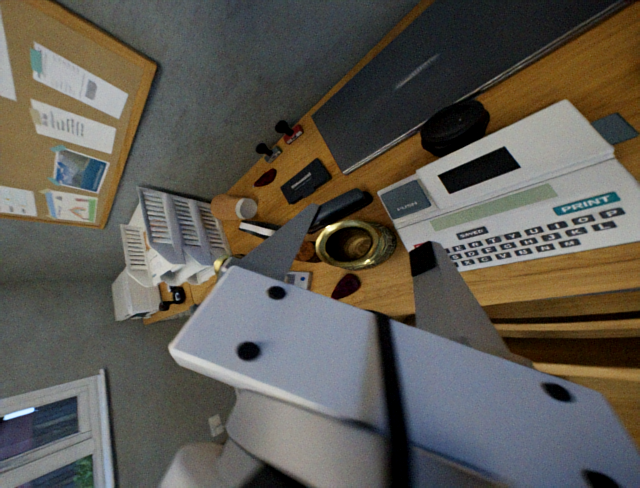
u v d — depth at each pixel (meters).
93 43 0.332
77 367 1.254
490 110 0.293
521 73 0.273
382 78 0.370
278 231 0.119
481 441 0.050
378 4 0.355
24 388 1.100
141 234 0.847
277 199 0.580
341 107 0.424
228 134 0.546
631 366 0.194
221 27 0.347
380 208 0.395
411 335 0.066
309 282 0.500
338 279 0.457
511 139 0.238
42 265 1.111
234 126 0.527
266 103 0.485
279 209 0.575
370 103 0.385
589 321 0.308
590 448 0.053
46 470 1.124
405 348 0.063
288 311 0.064
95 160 0.538
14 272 1.133
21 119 0.417
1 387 1.059
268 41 0.376
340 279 0.454
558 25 0.240
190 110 0.469
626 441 0.056
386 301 0.391
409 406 0.052
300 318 0.064
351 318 0.067
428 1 0.339
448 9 0.306
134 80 0.388
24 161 0.506
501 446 0.050
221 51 0.378
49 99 0.393
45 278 1.300
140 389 1.379
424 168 0.294
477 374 0.061
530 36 0.254
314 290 0.501
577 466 0.050
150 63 0.365
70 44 0.328
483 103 0.298
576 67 0.244
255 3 0.328
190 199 0.741
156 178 0.651
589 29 0.235
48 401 1.258
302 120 0.516
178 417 1.427
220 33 0.354
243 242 0.690
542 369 0.228
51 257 1.040
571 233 0.221
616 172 0.199
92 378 1.397
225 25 0.346
